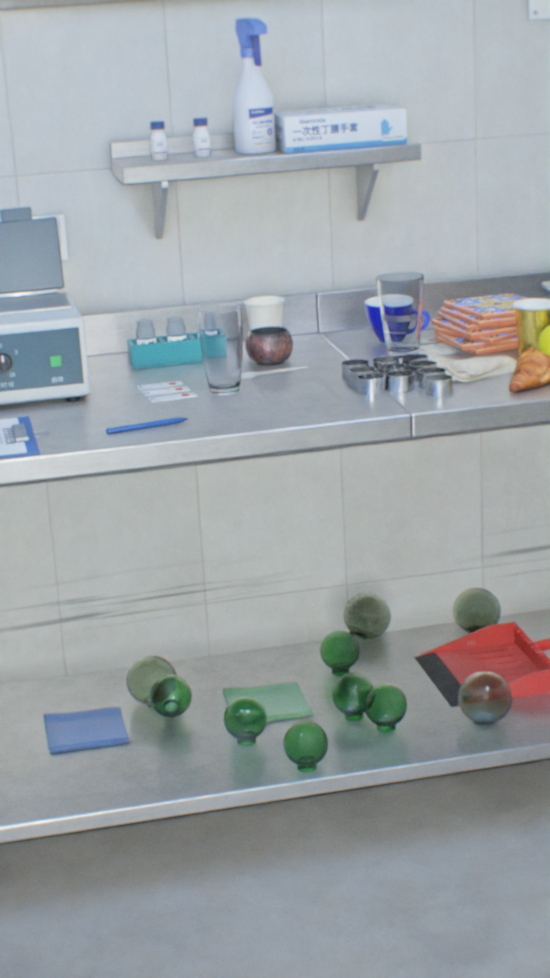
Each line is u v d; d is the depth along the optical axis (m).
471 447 3.512
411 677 3.329
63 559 3.393
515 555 3.609
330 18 3.188
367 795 3.297
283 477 3.442
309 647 3.495
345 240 3.322
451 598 3.607
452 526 3.557
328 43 3.201
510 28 3.268
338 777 2.960
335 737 3.100
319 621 3.556
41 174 3.159
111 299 3.257
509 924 2.848
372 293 3.342
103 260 3.231
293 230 3.294
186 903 2.963
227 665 3.431
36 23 3.077
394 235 3.341
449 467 3.515
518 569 3.621
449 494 3.533
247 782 2.953
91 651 3.465
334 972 2.744
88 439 2.713
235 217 3.262
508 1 3.251
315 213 3.293
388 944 2.811
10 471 2.638
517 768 3.369
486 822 3.174
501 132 3.326
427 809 3.232
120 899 2.987
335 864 3.060
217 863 3.085
